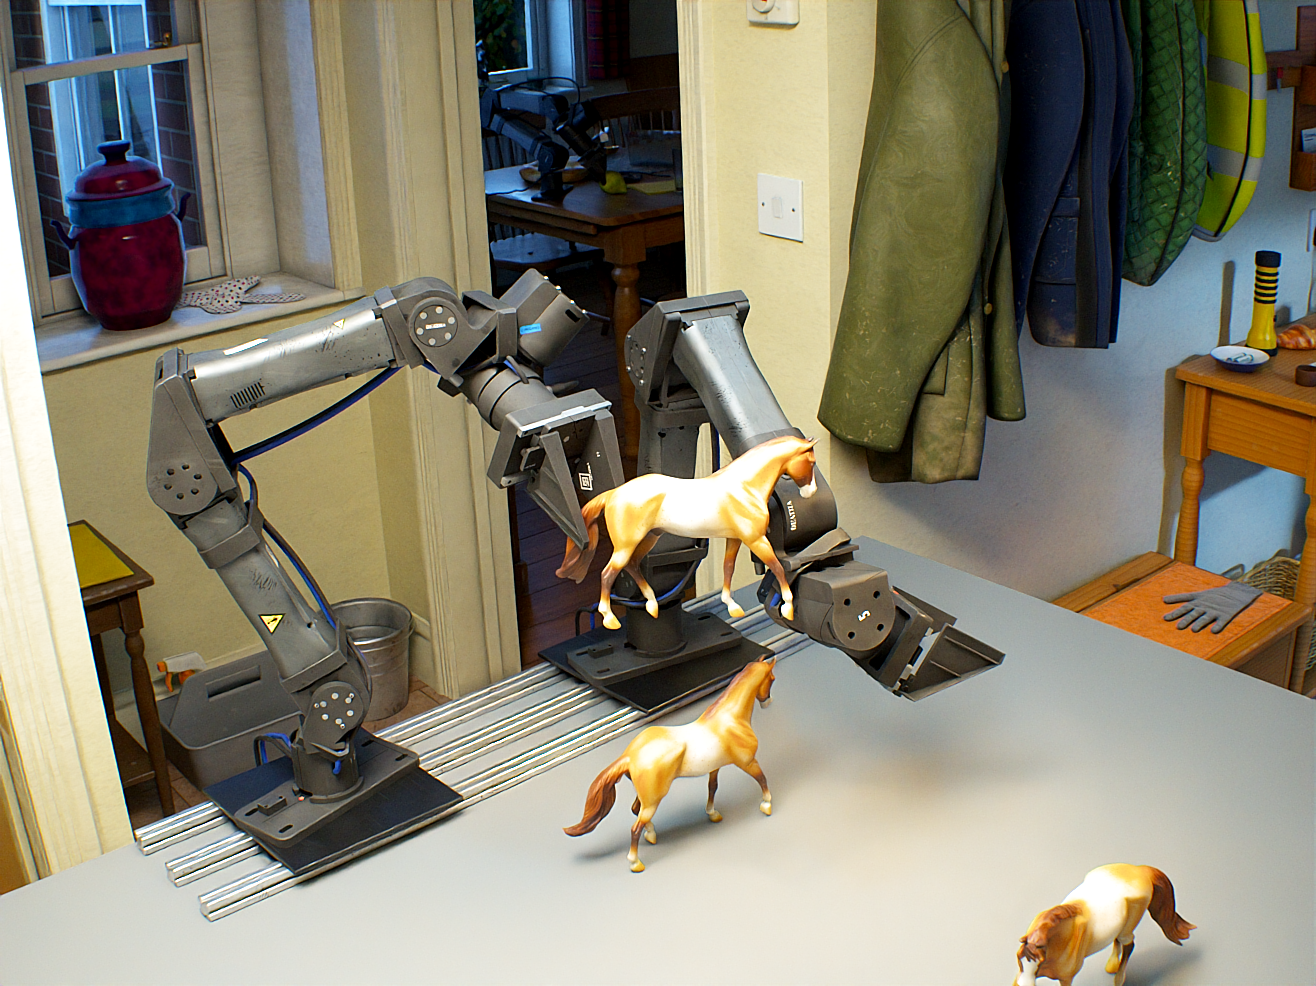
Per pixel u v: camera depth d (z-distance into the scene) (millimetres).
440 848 1437
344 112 3035
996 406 2157
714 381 1411
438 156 2926
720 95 2178
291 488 3215
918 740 1585
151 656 3105
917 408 2106
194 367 1284
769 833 1442
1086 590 2668
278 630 1383
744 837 1438
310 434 3210
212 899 1331
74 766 1562
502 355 1334
